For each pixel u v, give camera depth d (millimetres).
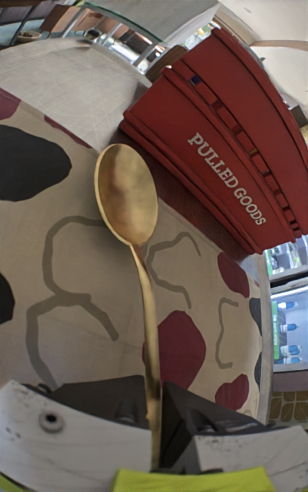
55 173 113
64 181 116
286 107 119
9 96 97
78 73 164
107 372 94
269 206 212
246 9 1334
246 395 174
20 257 85
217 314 181
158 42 1027
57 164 116
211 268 200
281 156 158
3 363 62
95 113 160
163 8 700
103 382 70
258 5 904
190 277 171
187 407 62
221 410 62
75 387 55
